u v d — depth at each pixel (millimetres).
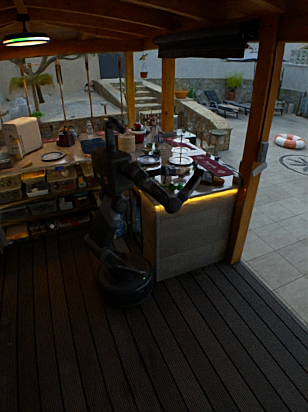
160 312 2164
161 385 1638
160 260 2319
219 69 11654
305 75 9781
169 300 2275
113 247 2903
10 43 2212
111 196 1708
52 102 7860
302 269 2581
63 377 1661
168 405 1524
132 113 4852
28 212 2957
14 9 2431
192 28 2287
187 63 10915
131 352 1848
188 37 2233
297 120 9455
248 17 1632
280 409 1466
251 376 1675
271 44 1530
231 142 6458
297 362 1738
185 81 11057
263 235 3097
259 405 1500
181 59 10714
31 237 2981
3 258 2707
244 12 1967
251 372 1699
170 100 3255
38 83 5790
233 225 2456
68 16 2701
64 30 3579
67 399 1533
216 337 1956
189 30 2199
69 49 3130
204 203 2170
